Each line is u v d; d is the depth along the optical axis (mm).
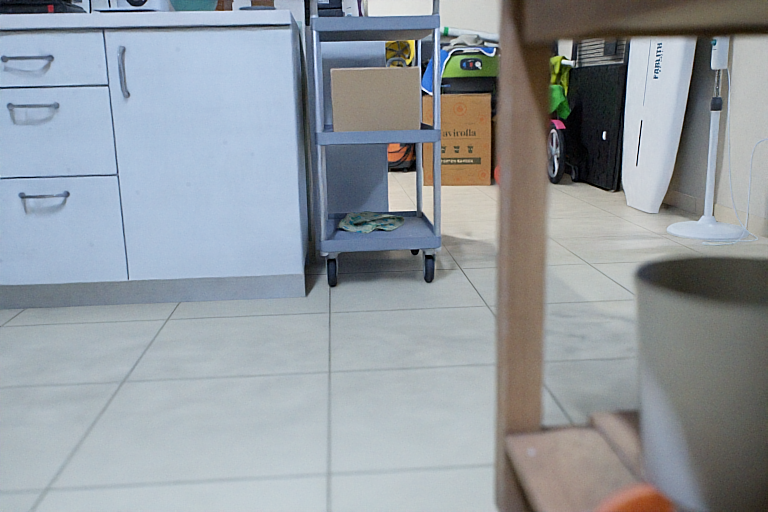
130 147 2194
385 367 1781
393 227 2720
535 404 1095
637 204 3888
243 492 1241
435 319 2140
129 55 2138
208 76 2166
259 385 1690
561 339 1948
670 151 3588
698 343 831
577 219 3661
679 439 883
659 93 3628
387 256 2953
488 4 6060
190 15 2107
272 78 2180
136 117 2177
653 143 3683
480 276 2610
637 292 922
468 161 4949
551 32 849
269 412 1547
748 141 3248
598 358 1808
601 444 1062
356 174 3049
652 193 3707
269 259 2296
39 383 1732
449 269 2720
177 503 1213
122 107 2168
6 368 1832
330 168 3036
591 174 4781
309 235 2882
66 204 2217
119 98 2162
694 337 832
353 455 1358
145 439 1439
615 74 4439
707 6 701
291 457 1356
